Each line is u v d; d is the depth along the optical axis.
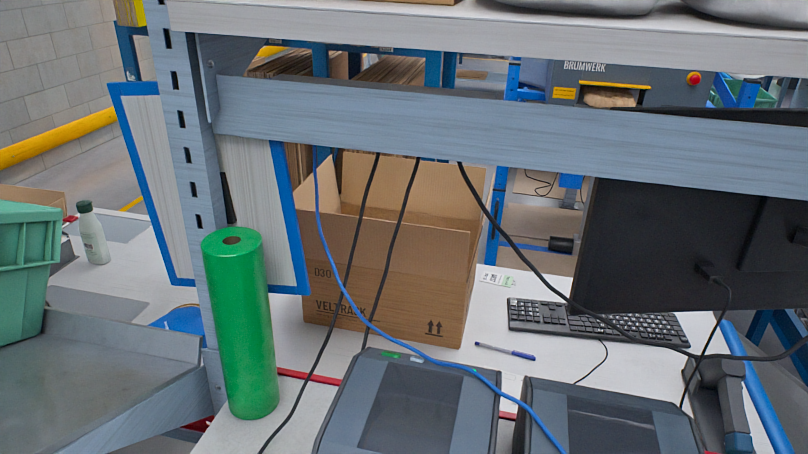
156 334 0.892
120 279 1.498
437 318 1.255
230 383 0.803
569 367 1.245
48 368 0.797
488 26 0.532
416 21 0.545
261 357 0.788
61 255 1.531
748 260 0.739
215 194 0.754
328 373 1.204
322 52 2.782
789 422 1.233
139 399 0.745
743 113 0.677
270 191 0.769
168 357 0.891
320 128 0.686
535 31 0.524
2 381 0.738
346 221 1.156
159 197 0.820
